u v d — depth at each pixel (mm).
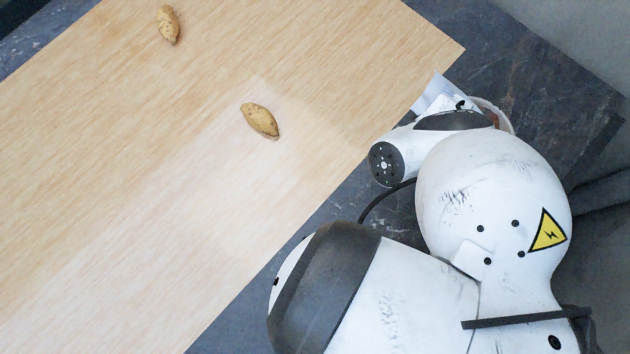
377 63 1050
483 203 249
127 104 1022
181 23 1083
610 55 1021
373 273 229
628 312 917
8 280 912
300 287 226
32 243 933
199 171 976
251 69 1047
